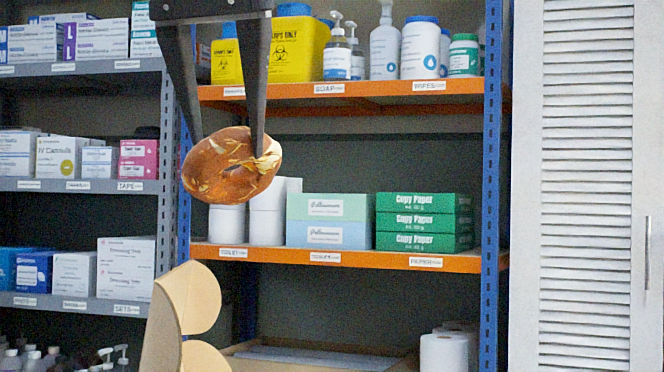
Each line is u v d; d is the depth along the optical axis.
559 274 1.900
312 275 2.609
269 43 0.734
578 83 1.911
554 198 1.910
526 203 1.928
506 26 2.419
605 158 1.872
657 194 1.828
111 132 2.898
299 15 2.255
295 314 2.625
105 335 2.877
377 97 2.348
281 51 2.215
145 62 2.318
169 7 0.746
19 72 2.475
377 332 2.527
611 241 1.865
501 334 2.393
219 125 2.746
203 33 2.780
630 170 1.863
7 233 3.025
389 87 2.060
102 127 2.912
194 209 2.769
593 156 1.882
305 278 2.617
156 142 2.342
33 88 2.988
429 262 2.004
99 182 2.359
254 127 0.751
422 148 2.496
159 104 2.832
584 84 1.904
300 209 2.178
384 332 2.519
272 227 2.215
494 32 1.969
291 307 2.631
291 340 2.561
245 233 2.371
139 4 2.354
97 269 2.398
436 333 2.193
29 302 2.427
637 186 1.843
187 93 0.774
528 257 1.922
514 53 1.950
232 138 0.758
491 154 1.961
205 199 0.792
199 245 2.236
